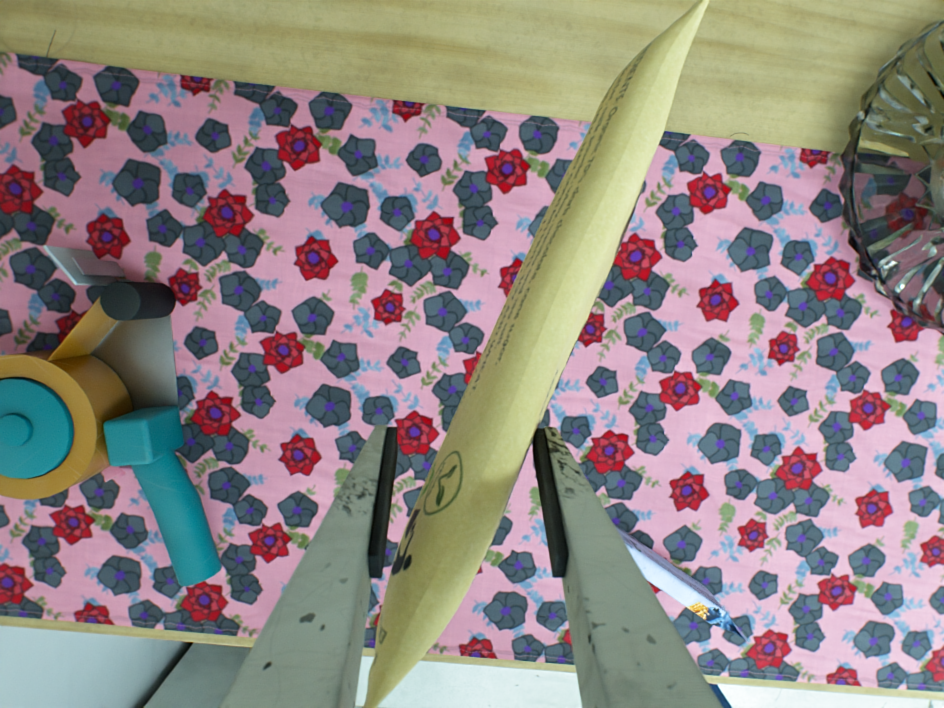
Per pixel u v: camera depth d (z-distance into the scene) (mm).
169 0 439
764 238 471
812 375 485
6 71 439
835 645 511
